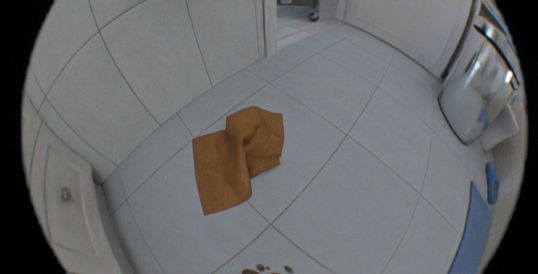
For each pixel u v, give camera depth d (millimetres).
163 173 386
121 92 302
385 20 790
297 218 330
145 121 421
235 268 258
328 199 353
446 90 478
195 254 268
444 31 453
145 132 440
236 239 301
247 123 415
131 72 301
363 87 583
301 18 1059
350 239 289
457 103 393
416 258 209
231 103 532
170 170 393
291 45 766
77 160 199
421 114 506
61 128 137
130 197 329
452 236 194
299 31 886
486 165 281
